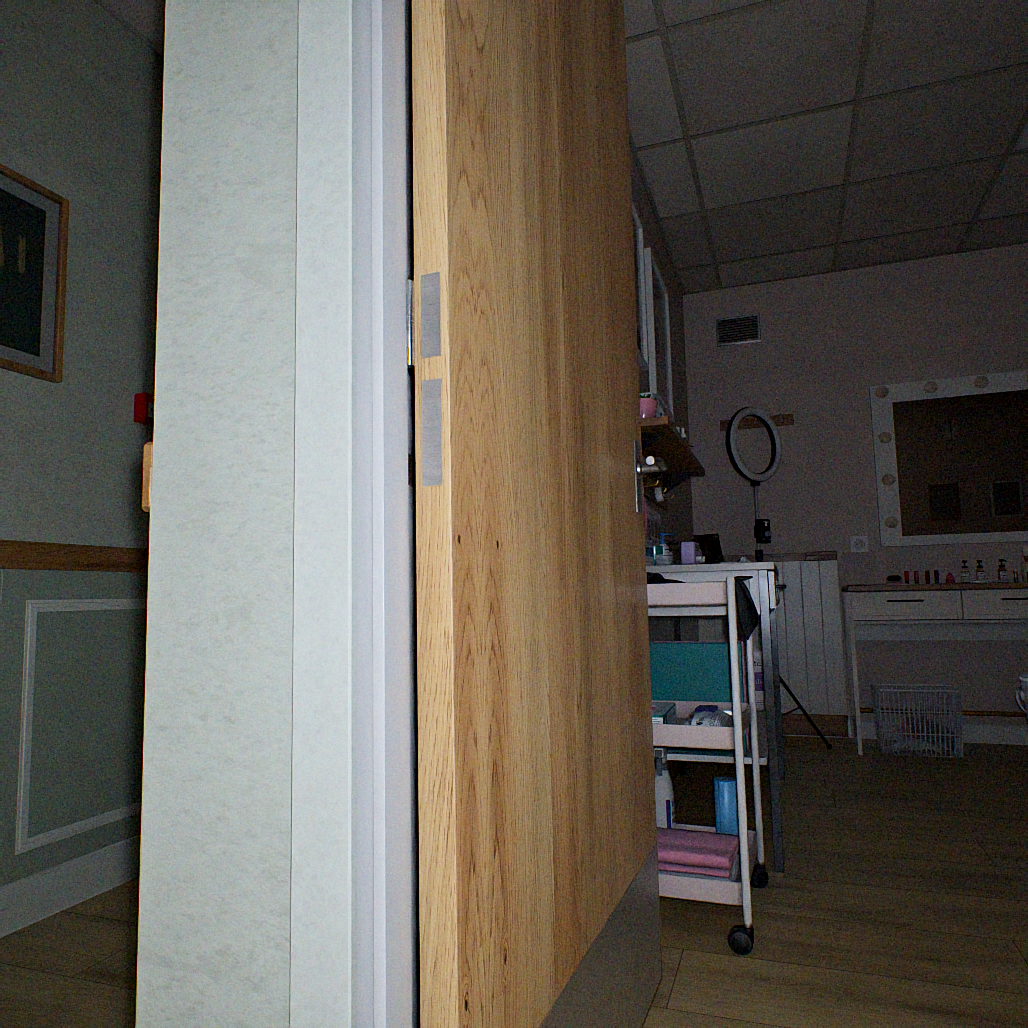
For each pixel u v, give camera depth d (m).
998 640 3.743
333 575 0.652
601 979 1.116
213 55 0.769
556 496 1.056
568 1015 0.973
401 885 0.704
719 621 4.197
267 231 0.726
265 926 0.658
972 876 2.017
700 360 4.367
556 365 1.092
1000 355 3.852
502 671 0.842
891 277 4.060
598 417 1.294
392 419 0.712
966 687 3.771
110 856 2.065
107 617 2.103
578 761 1.079
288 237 0.716
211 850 0.684
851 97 2.693
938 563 3.862
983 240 3.836
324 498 0.662
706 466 4.301
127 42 2.289
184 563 0.723
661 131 2.870
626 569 1.420
